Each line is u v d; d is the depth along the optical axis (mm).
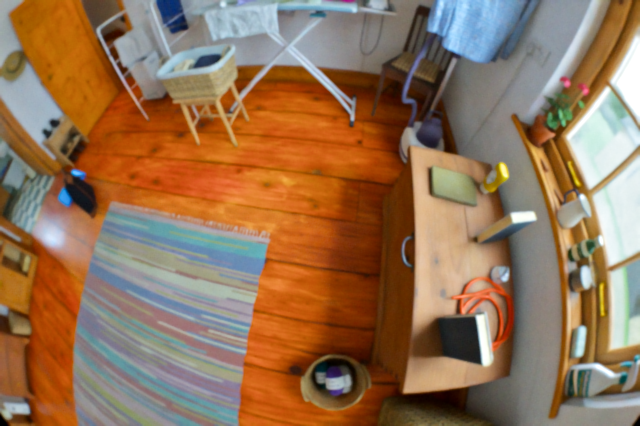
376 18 1270
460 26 654
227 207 1284
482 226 708
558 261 437
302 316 1015
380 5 837
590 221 389
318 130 1582
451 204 750
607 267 282
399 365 587
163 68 1011
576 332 288
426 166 827
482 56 722
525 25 527
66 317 813
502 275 570
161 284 1041
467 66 1139
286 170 1412
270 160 1449
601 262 311
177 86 1041
